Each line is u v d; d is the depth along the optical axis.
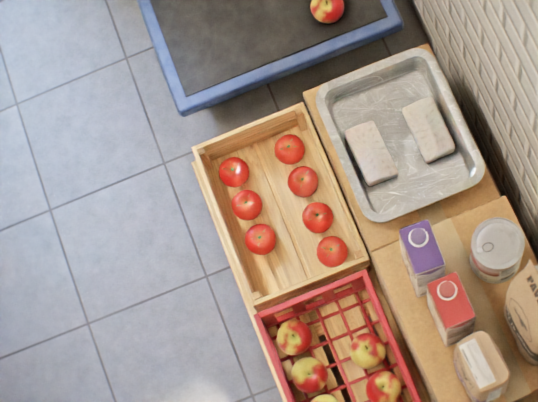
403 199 2.474
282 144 2.643
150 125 2.903
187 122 2.897
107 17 3.007
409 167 2.495
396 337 2.546
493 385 2.083
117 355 2.729
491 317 2.301
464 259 2.342
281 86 2.907
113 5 3.017
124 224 2.828
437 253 2.148
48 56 2.987
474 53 2.430
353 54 2.918
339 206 2.640
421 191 2.476
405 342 2.512
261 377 2.687
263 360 2.699
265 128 2.646
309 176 2.614
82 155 2.893
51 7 3.031
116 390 2.703
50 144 2.910
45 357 2.741
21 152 2.910
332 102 2.538
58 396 2.709
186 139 2.884
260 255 2.620
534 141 2.208
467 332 2.220
